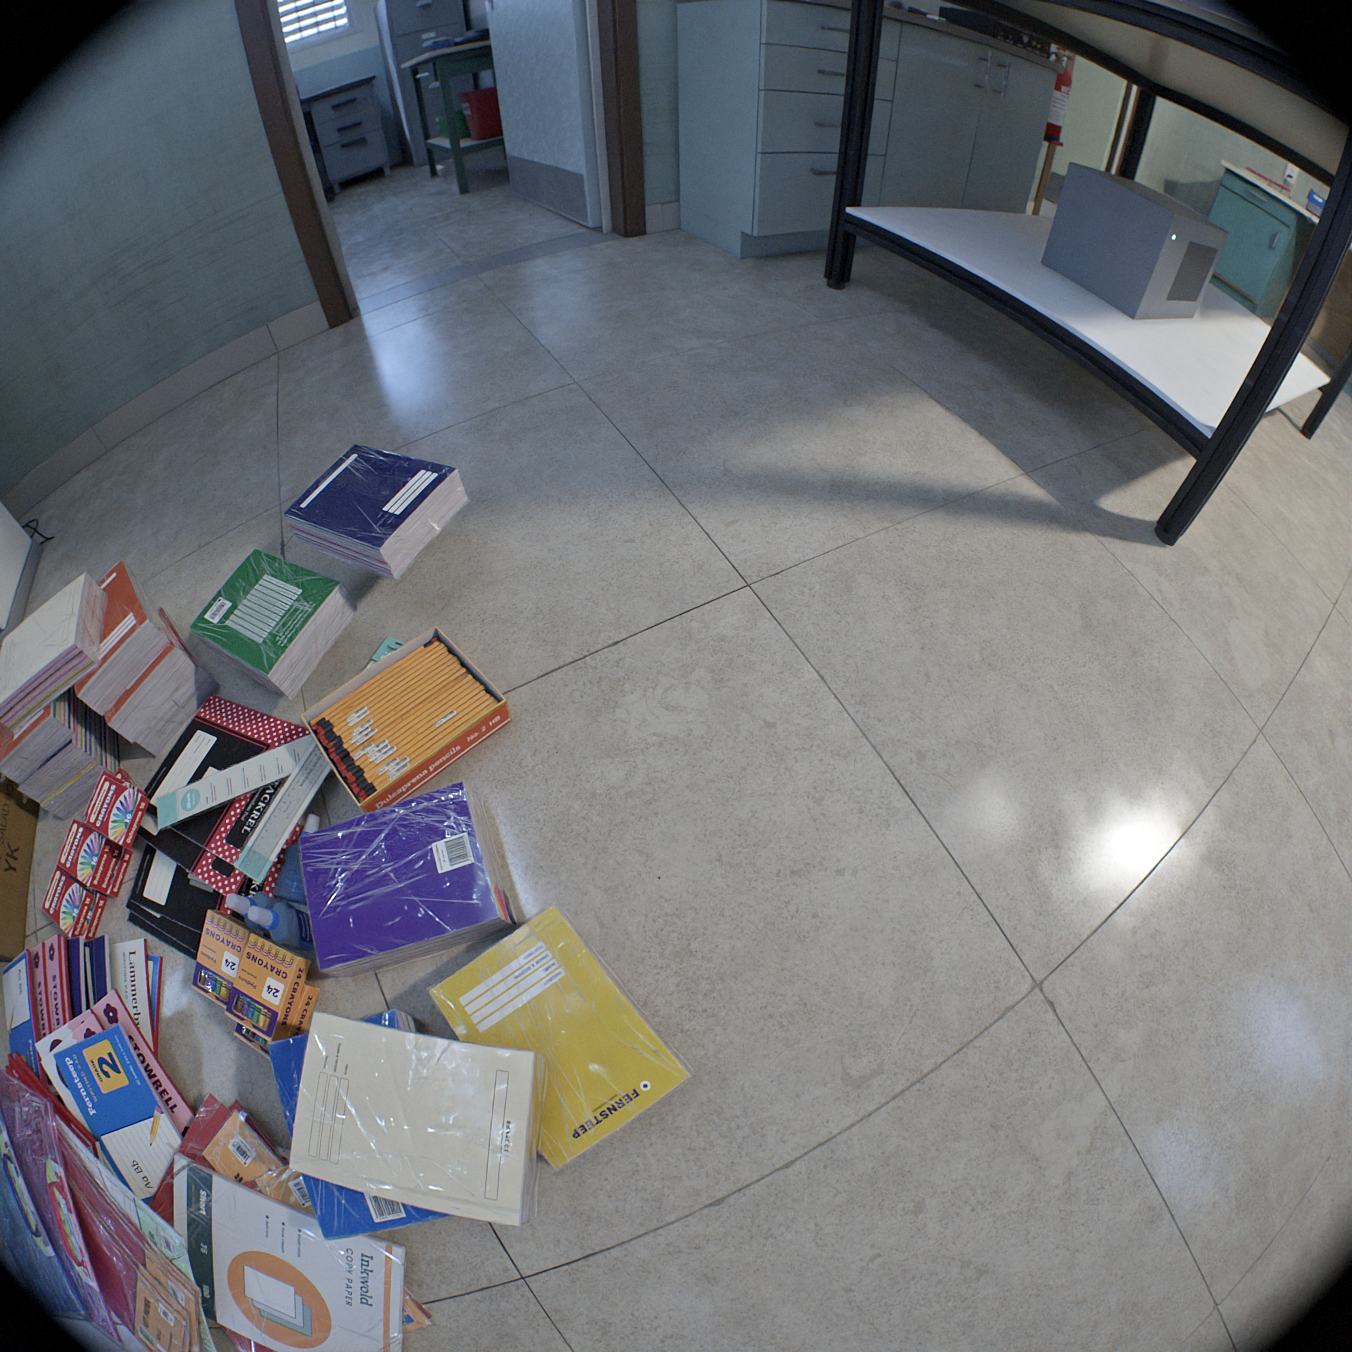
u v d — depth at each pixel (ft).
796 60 2.945
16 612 2.693
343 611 2.311
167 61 1.583
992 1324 1.100
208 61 1.810
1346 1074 1.252
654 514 2.867
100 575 2.905
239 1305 0.989
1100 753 2.184
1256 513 3.076
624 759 2.226
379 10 5.874
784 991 1.799
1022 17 2.259
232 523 3.019
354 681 2.200
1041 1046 1.632
